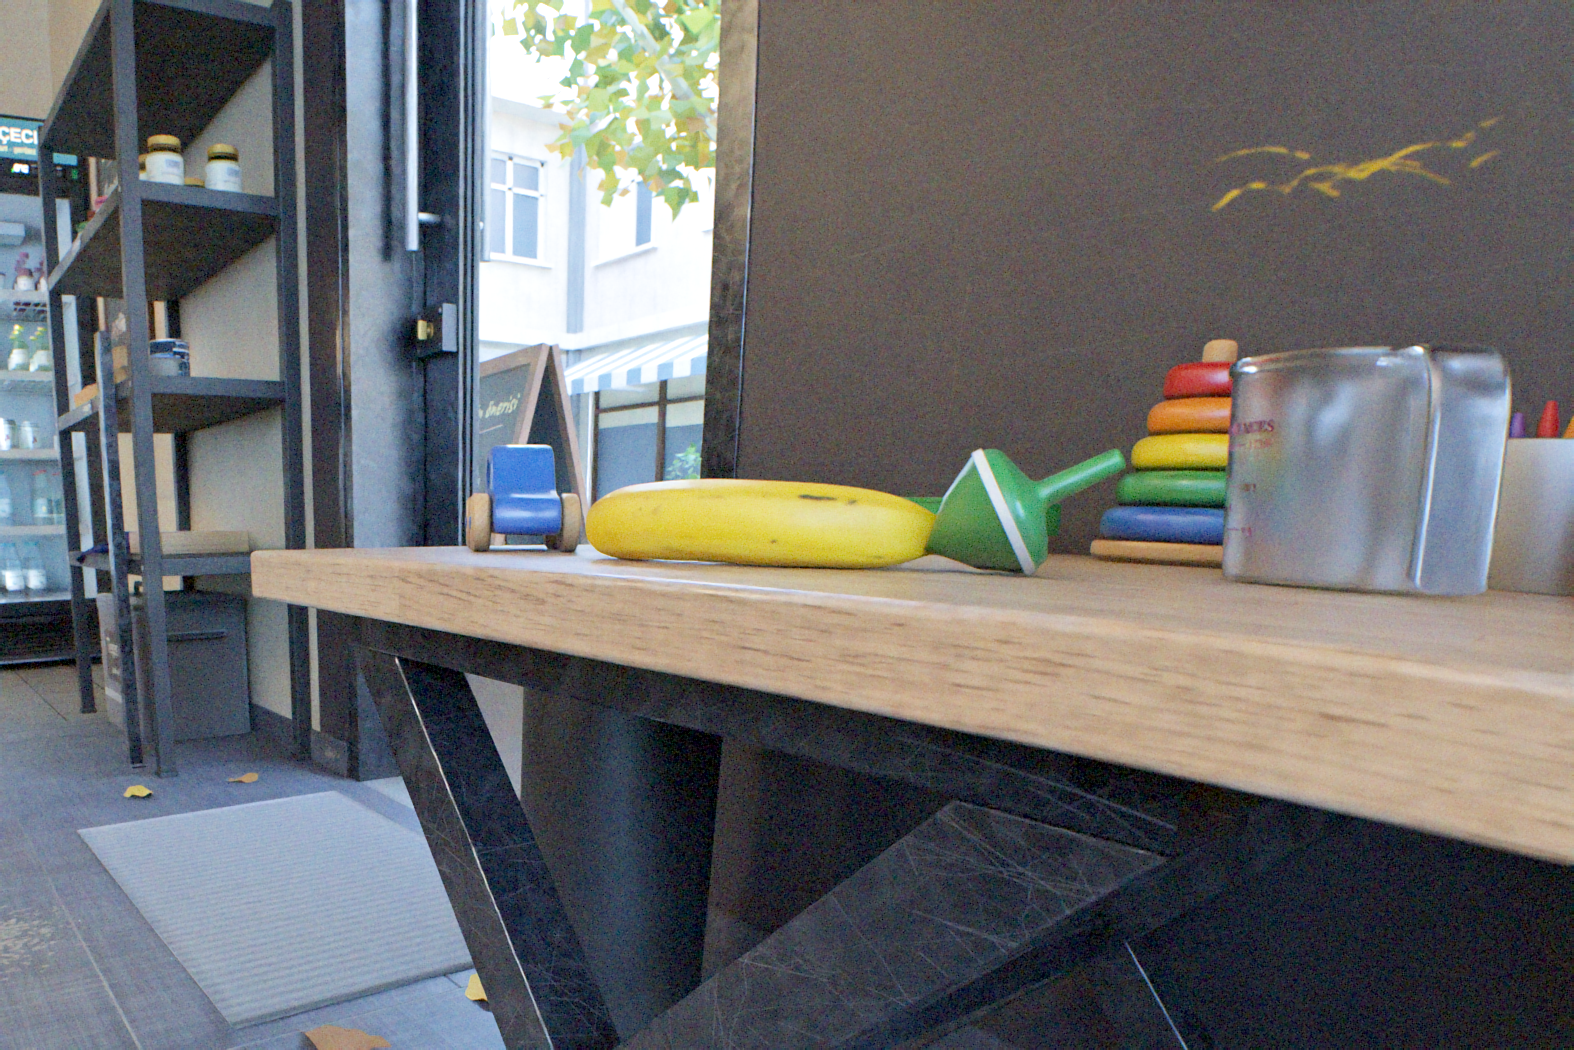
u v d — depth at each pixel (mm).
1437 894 569
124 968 1176
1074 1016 801
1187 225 633
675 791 907
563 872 949
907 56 787
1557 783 132
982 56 732
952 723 226
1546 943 520
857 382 893
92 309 3475
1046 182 711
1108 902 254
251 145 2029
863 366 885
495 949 495
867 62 820
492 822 513
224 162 1854
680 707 351
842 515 370
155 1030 1032
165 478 2930
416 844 1612
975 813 259
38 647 3600
